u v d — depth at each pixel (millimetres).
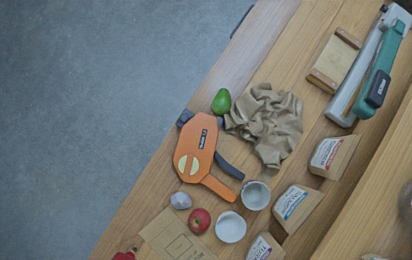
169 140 850
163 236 835
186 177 803
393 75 859
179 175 808
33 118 1712
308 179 846
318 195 668
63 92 1719
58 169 1701
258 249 750
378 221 436
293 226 663
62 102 1717
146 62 1727
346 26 864
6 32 1734
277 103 816
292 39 862
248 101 831
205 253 836
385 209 436
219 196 844
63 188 1697
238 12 1740
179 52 1729
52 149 1706
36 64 1725
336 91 823
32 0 1742
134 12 1739
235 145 850
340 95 799
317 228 841
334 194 845
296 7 866
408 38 864
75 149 1706
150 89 1720
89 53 1728
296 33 863
